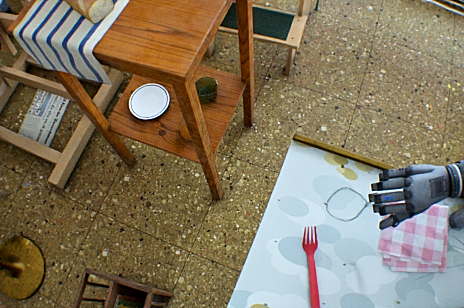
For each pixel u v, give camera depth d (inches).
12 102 67.01
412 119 59.42
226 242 54.25
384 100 61.12
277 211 27.91
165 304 48.32
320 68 64.35
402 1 69.52
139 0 28.75
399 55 64.42
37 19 29.13
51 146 62.51
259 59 65.93
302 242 26.88
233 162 58.90
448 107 59.77
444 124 58.63
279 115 61.42
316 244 26.44
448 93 60.80
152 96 49.62
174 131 47.68
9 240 55.88
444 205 26.93
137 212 56.93
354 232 26.83
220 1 27.98
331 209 27.64
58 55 29.76
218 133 47.12
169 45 26.66
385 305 24.59
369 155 57.63
